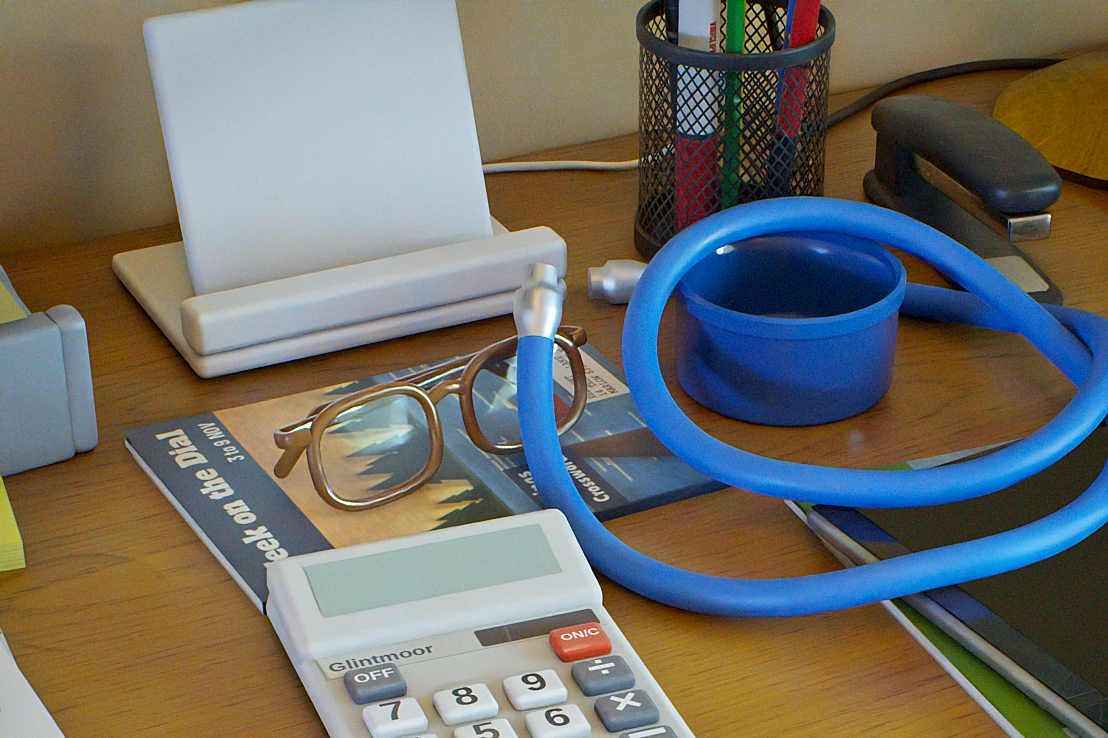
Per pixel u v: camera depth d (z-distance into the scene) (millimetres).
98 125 1180
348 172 1113
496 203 1218
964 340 1113
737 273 1097
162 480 1003
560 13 1255
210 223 1093
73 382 1009
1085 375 1034
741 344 1033
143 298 1116
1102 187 1235
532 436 984
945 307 1115
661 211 1152
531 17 1250
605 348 1104
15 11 1138
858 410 1056
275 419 1044
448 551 921
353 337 1092
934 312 1119
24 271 1157
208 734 880
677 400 1068
